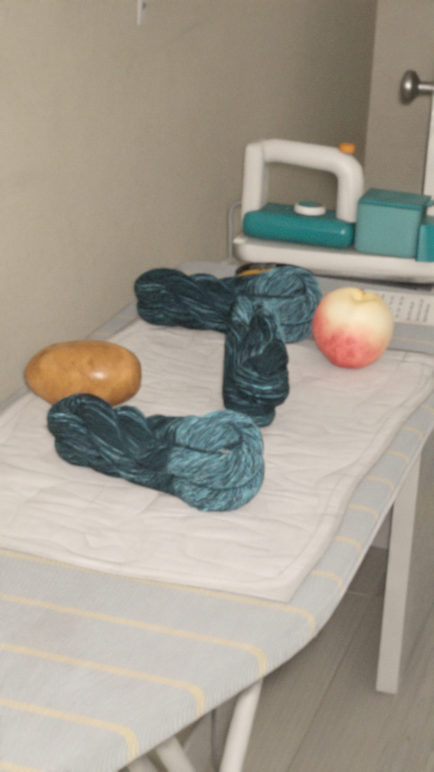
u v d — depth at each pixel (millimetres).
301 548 1166
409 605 2601
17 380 1511
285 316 1570
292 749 2468
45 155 1493
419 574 2661
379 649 2770
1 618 1051
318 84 2470
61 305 1589
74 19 1509
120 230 1719
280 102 2271
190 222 1953
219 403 1433
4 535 1163
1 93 1380
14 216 1446
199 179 1961
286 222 1896
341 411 1428
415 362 1561
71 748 914
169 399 1437
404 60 2814
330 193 2667
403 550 2523
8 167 1418
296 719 2549
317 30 2412
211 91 1953
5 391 1488
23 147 1442
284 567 1136
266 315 1459
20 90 1417
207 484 1201
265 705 2583
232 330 1457
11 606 1067
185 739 2310
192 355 1550
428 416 1437
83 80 1554
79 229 1604
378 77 2838
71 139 1548
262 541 1174
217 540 1173
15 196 1442
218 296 1581
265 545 1168
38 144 1473
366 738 2507
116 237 1711
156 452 1215
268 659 1037
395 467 1321
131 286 1781
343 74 2624
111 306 1729
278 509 1228
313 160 1881
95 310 1684
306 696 2615
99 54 1583
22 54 1409
